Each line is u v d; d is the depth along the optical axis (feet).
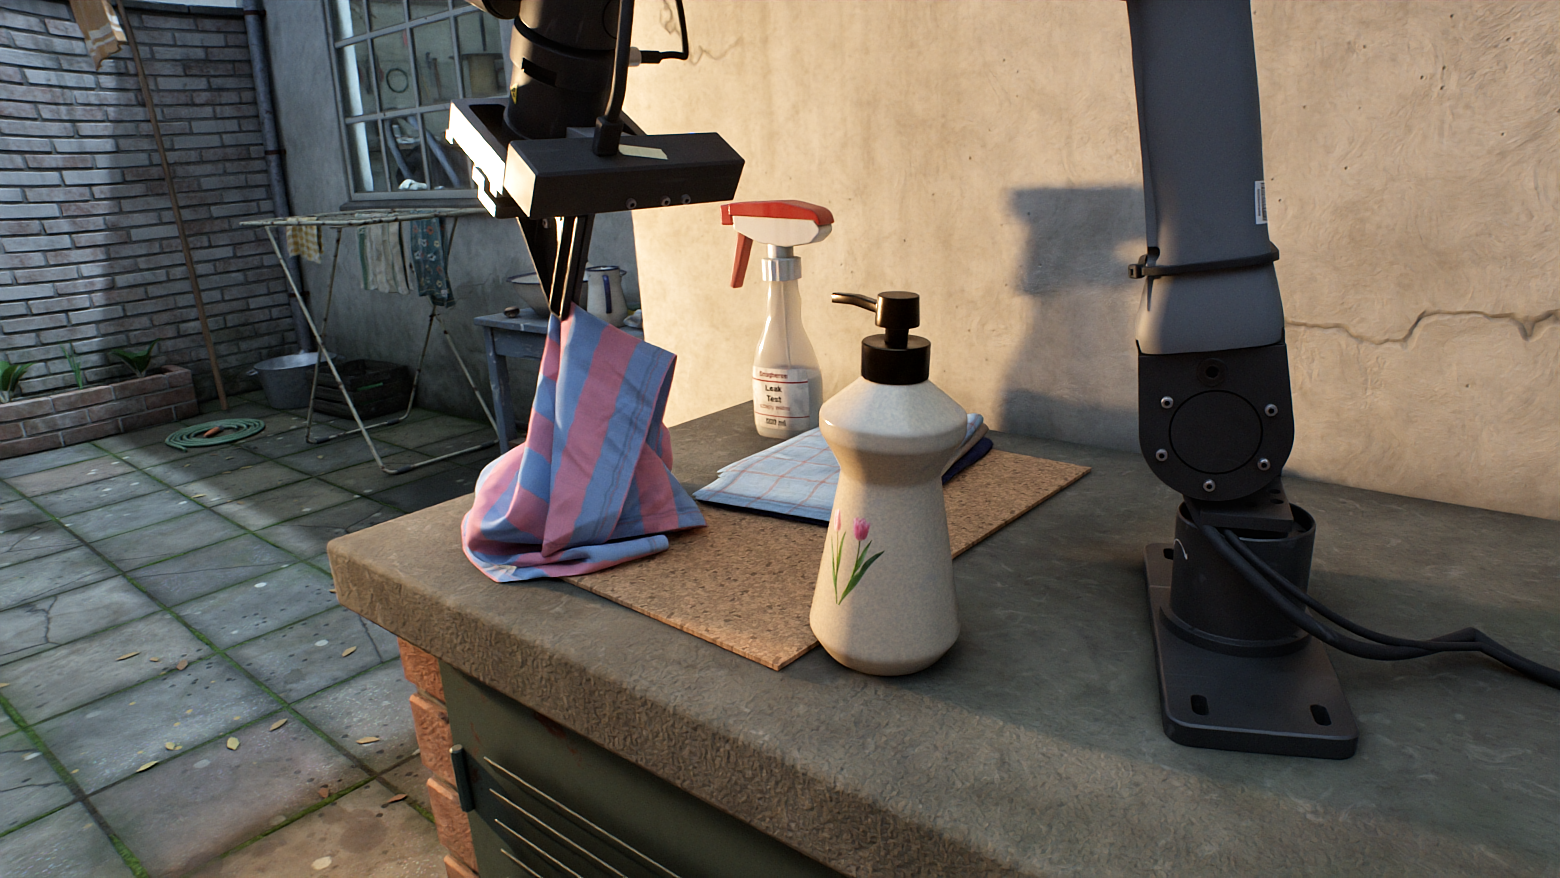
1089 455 2.414
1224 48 1.192
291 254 12.338
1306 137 2.012
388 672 7.059
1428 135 1.862
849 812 1.216
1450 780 1.128
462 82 12.397
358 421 11.645
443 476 11.543
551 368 1.878
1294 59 1.985
